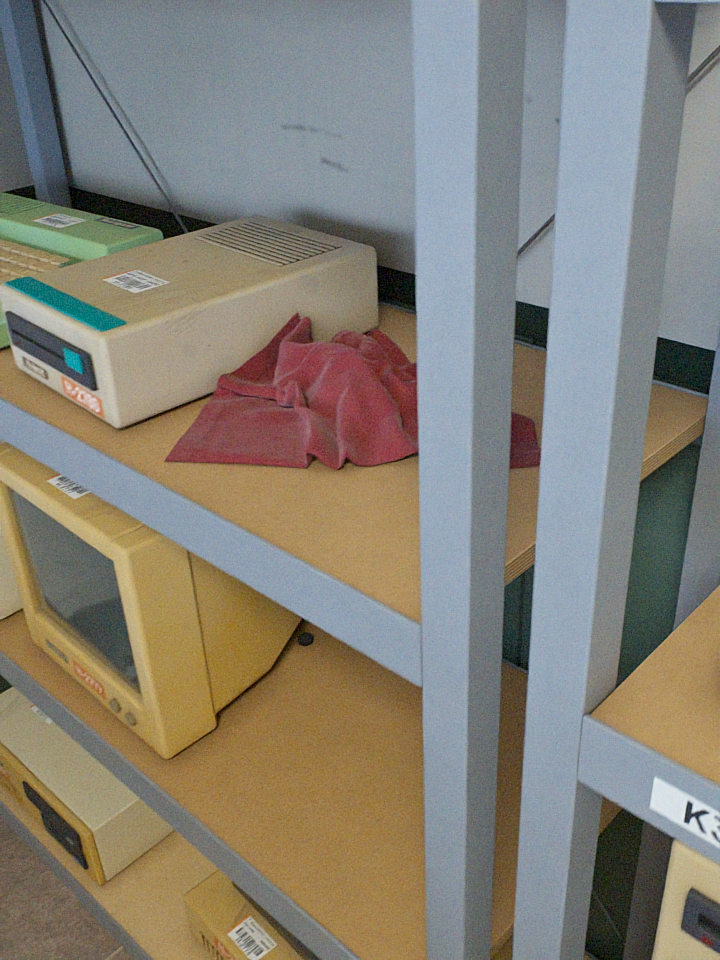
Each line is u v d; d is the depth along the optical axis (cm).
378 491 70.9
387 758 101.6
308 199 107.9
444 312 45.7
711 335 80.8
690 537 84.5
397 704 108.4
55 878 155.7
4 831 164.2
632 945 113.1
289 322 88.1
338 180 103.5
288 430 79.1
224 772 101.0
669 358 84.4
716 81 72.4
